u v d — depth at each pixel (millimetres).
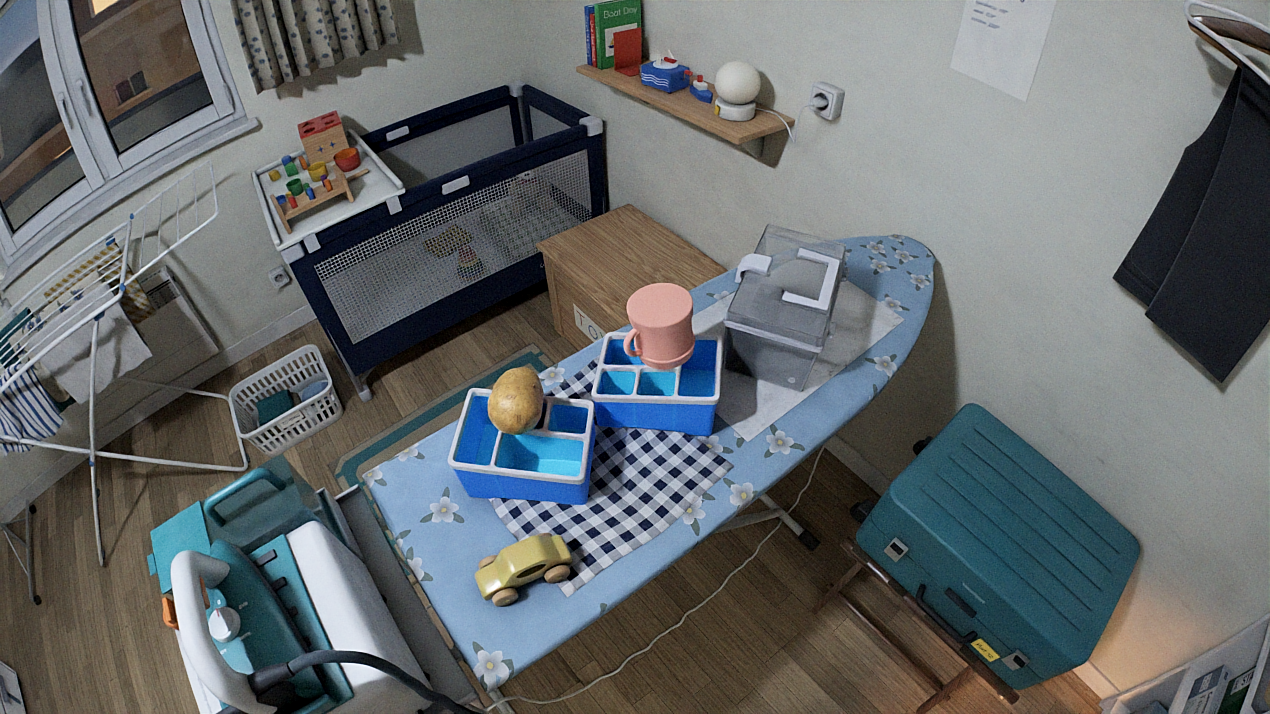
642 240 1923
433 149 2233
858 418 1684
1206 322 633
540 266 2194
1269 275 491
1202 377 744
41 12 742
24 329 1058
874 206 1252
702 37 1379
